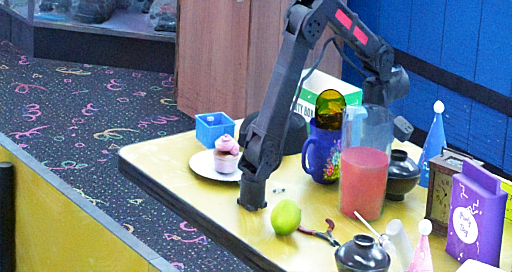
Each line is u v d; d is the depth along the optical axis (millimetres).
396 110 5542
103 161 5118
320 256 2608
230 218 2742
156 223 4625
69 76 6038
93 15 6176
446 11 5220
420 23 5353
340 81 3312
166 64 6179
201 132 3124
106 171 5027
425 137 5499
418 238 2725
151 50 6169
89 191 4838
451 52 5226
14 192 2652
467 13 5126
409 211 2852
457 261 2637
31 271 2633
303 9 2751
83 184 4893
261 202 2792
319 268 2557
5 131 5331
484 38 5067
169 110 5720
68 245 2480
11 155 2641
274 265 2559
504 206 2567
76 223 2441
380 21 5554
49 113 5566
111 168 5059
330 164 2919
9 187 2635
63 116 5546
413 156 3163
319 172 2932
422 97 5399
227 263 4376
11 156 2641
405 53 5432
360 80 5712
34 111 5574
